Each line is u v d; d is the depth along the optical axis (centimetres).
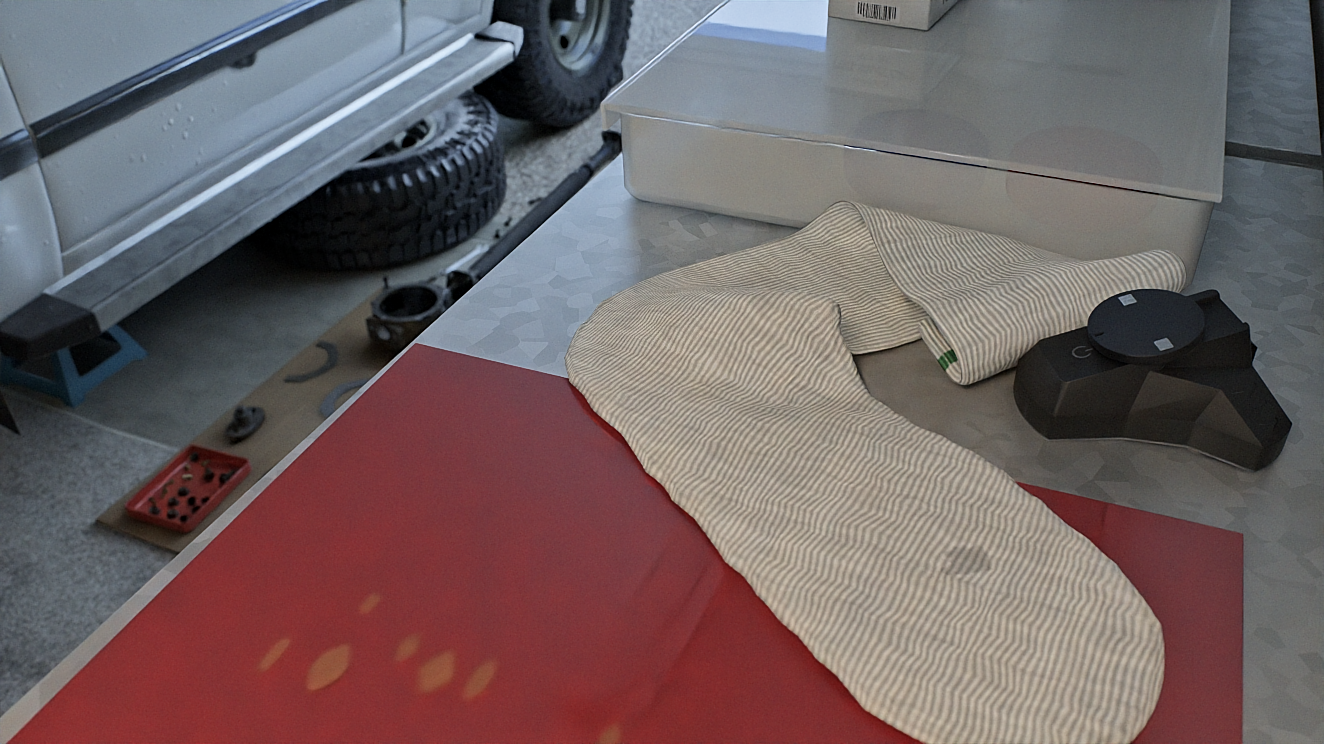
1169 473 32.2
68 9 199.0
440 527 30.2
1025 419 34.2
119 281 216.2
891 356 37.4
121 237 228.0
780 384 35.1
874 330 38.1
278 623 27.5
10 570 221.0
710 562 28.8
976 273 37.8
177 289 310.3
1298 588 28.3
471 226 321.8
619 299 40.0
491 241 326.2
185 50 225.8
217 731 24.9
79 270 218.6
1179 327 32.3
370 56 282.9
